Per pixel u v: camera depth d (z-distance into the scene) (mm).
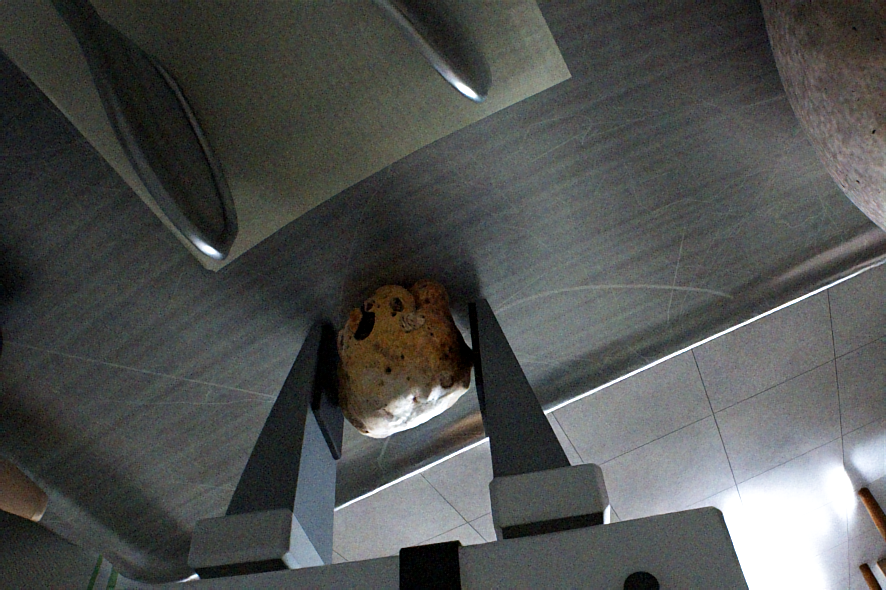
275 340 178
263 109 128
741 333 1439
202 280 158
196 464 201
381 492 1507
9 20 98
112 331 159
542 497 129
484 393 154
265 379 186
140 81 109
